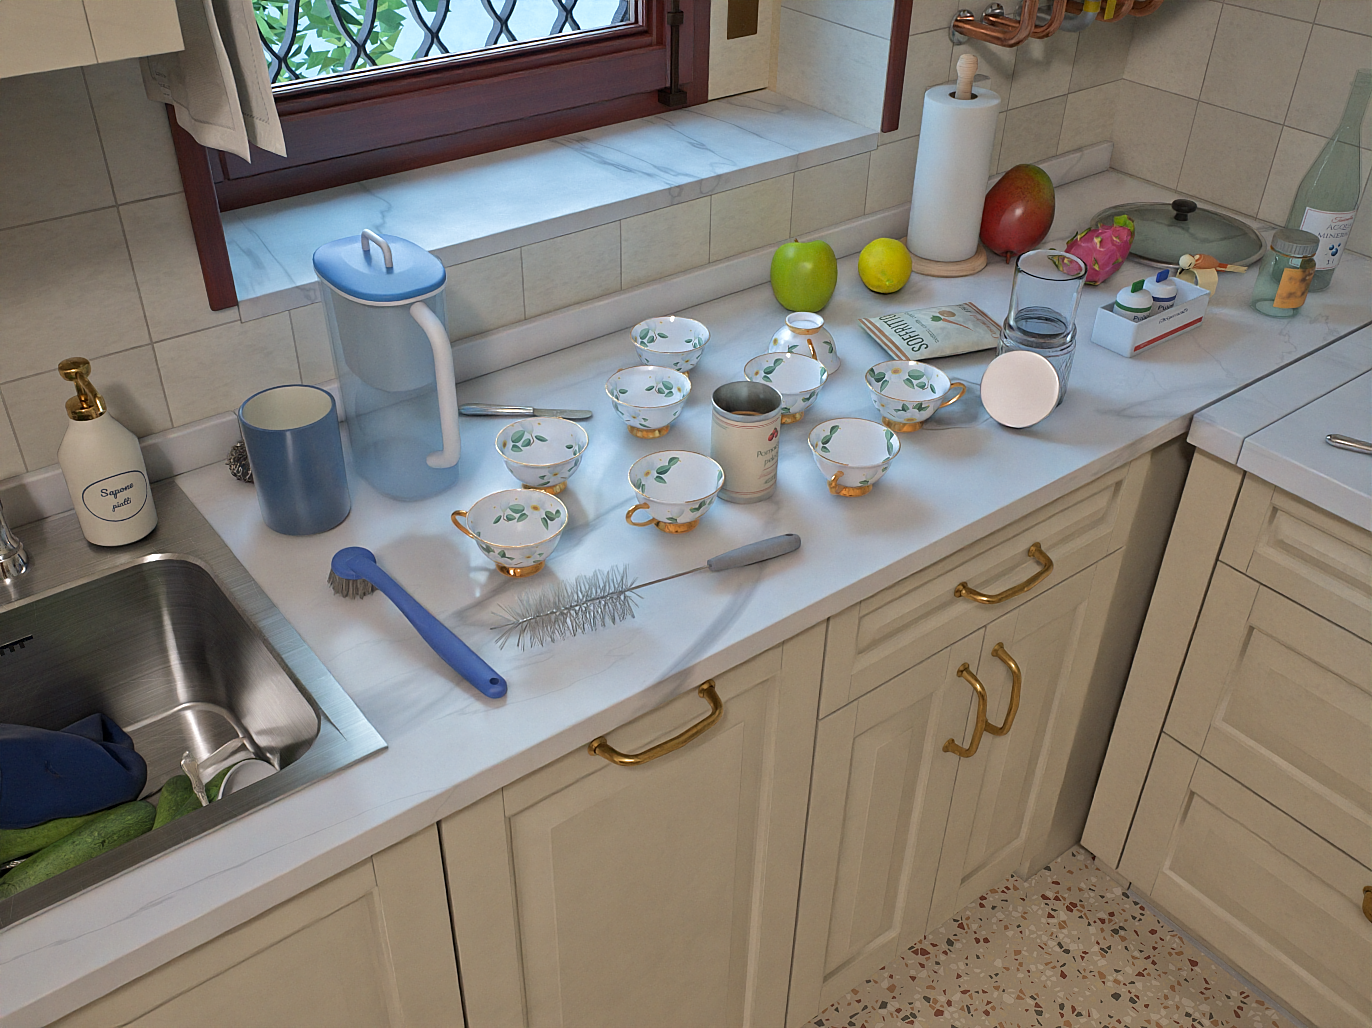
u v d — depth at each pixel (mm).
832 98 1916
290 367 1448
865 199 1912
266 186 1592
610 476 1417
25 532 1307
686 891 1391
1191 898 1875
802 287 1711
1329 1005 1740
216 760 1298
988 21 1881
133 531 1282
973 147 1768
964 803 1739
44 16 841
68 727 1287
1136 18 2111
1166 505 1736
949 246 1850
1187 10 2038
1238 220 2027
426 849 1086
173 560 1284
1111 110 2192
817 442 1402
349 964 1100
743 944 1546
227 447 1424
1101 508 1577
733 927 1500
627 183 1675
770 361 1540
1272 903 1758
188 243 1309
